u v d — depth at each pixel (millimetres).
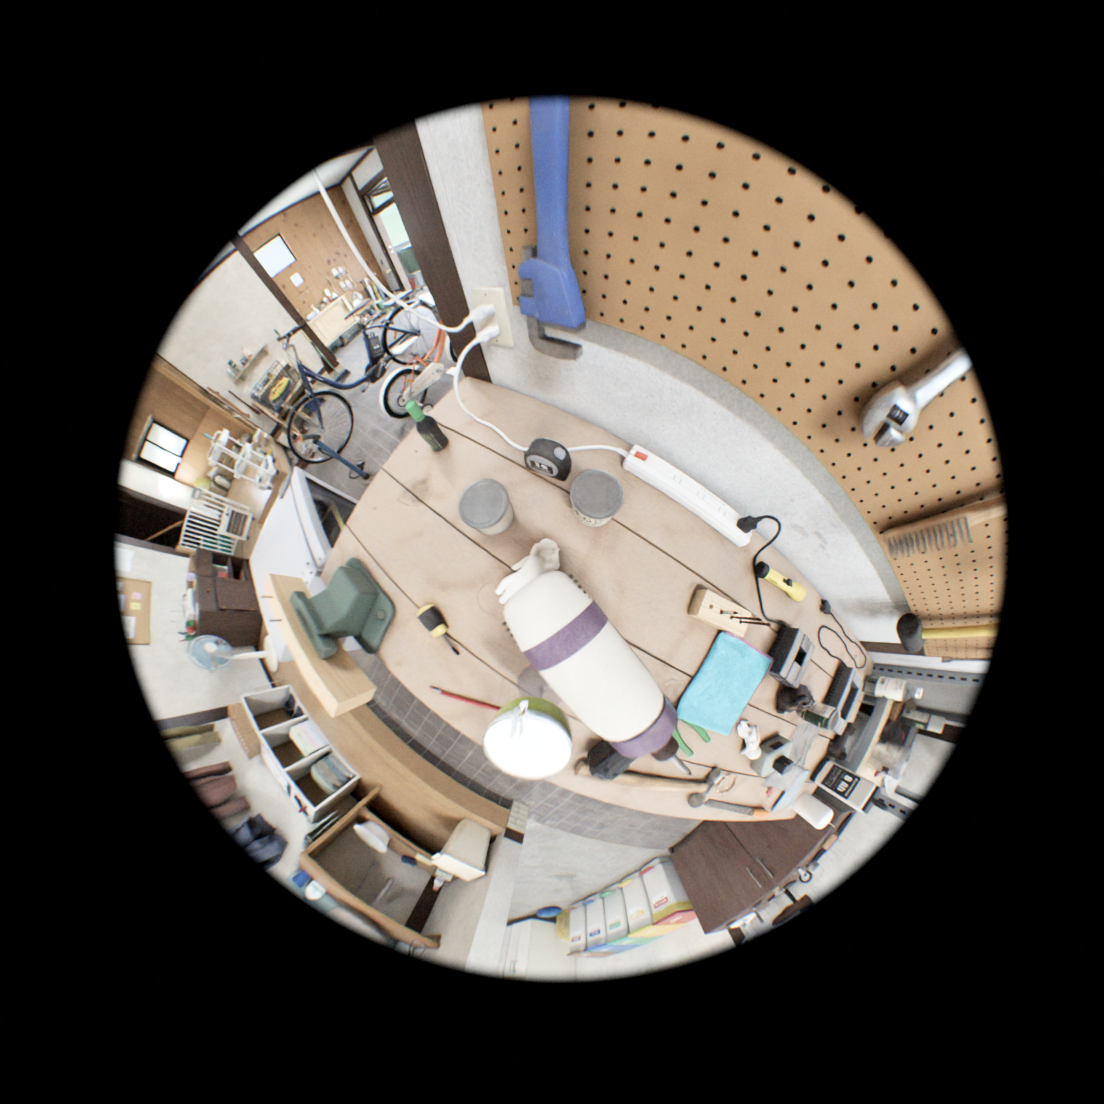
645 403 311
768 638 315
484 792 837
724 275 81
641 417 342
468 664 323
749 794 215
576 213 76
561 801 861
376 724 835
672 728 110
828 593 310
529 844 722
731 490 344
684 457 360
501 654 328
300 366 685
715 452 303
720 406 231
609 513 317
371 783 621
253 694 415
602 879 543
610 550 362
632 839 715
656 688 124
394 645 327
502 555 363
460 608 344
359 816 376
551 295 158
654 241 82
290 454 1481
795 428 158
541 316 189
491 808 719
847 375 70
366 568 360
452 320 300
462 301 248
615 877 545
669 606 340
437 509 383
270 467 1052
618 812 816
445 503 386
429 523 378
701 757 265
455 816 611
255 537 1025
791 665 251
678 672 314
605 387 326
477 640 333
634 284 136
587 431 414
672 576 351
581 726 297
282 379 630
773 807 177
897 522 93
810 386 110
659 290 130
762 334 107
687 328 153
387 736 813
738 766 247
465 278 201
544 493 385
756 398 169
